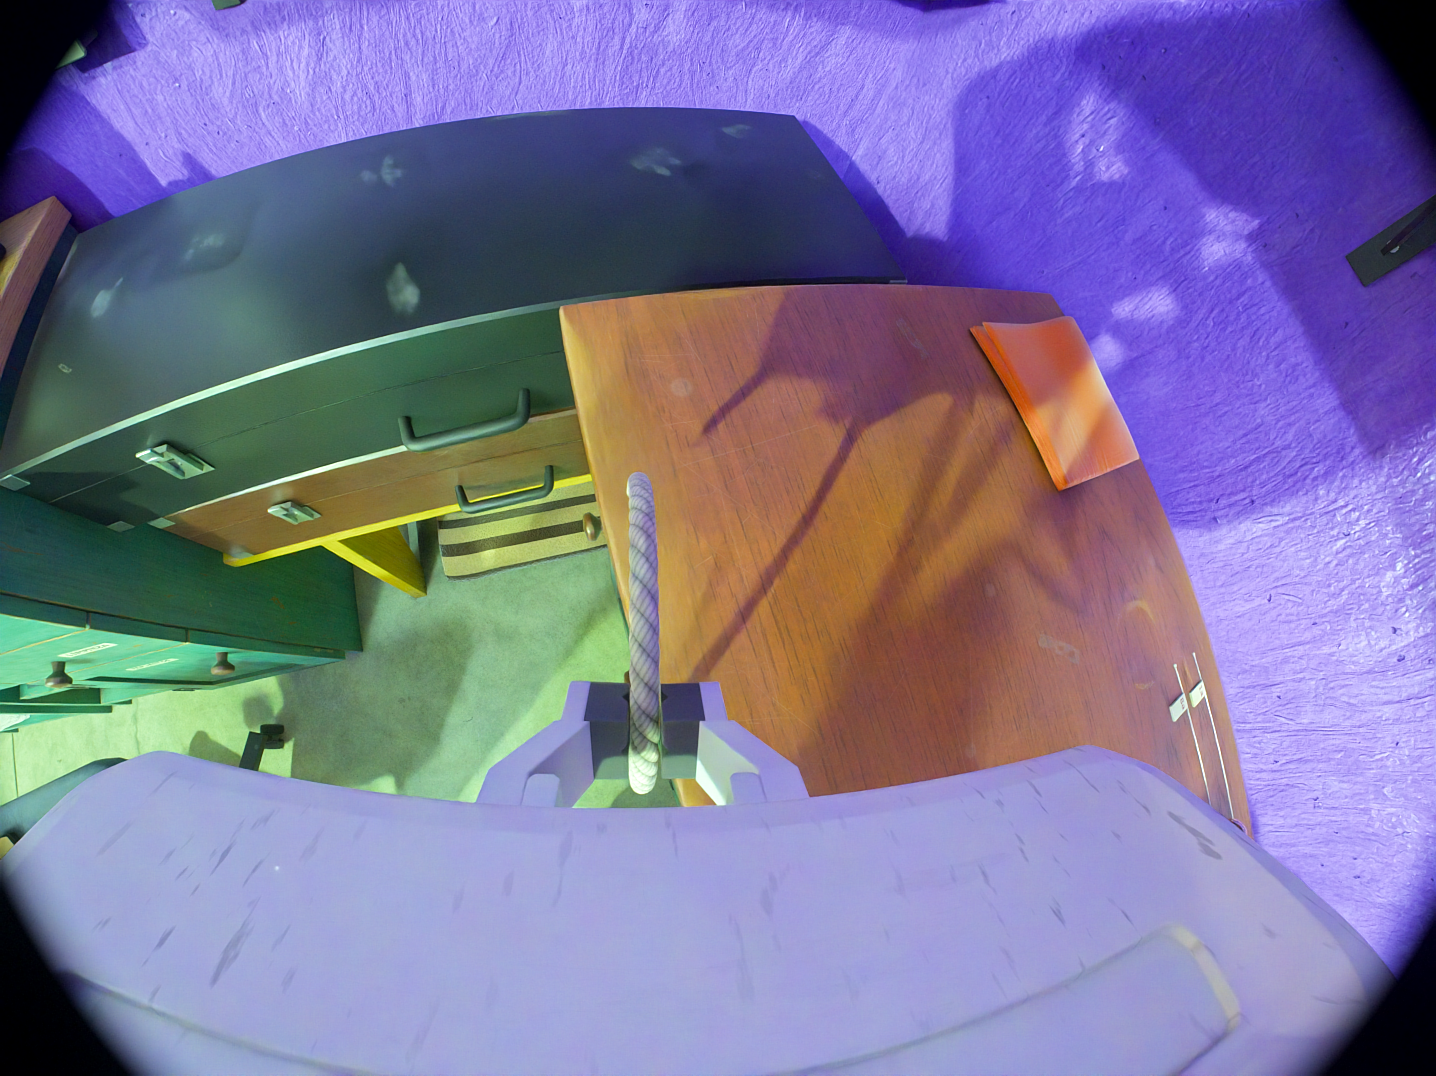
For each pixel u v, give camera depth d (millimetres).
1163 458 325
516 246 315
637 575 108
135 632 306
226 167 298
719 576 216
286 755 713
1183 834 52
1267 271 208
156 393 215
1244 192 202
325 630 700
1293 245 186
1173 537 312
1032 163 353
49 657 257
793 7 362
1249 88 167
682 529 219
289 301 260
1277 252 197
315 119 310
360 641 819
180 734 650
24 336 191
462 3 275
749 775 81
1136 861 51
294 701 750
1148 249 286
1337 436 192
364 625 836
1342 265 161
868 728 210
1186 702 262
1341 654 201
